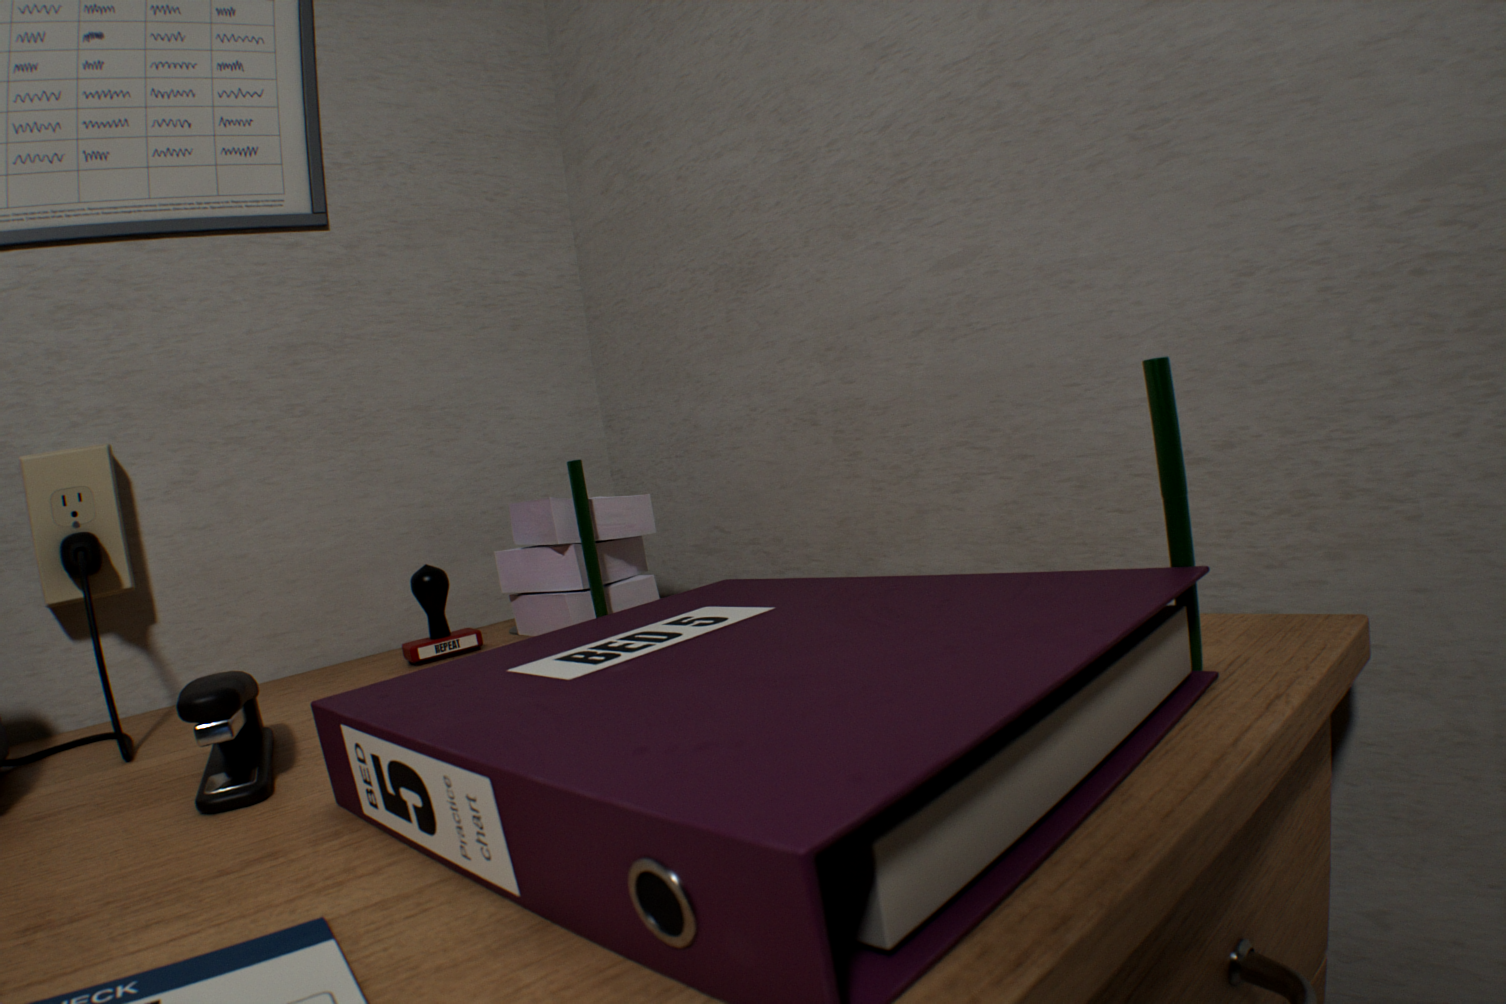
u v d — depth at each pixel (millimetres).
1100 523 558
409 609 805
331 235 767
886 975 196
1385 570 431
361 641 772
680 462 868
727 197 757
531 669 377
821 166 674
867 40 619
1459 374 387
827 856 209
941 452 641
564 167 937
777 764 222
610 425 948
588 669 362
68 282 609
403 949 239
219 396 697
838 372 700
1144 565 539
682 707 288
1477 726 401
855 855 203
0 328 572
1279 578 476
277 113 727
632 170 849
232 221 699
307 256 752
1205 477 501
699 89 759
